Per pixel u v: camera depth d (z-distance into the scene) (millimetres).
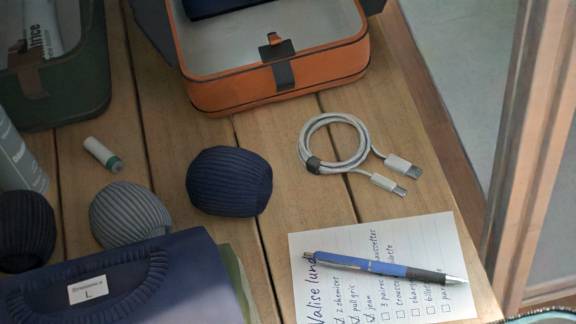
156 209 696
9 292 627
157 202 704
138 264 626
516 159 724
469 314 663
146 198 699
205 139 792
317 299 685
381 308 674
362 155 753
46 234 707
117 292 613
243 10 876
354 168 754
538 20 590
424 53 1175
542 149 732
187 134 798
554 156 731
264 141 783
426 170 744
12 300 617
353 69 776
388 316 670
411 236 708
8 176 733
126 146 798
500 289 945
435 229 709
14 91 749
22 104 765
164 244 639
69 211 763
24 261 699
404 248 703
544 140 721
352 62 767
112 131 811
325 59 755
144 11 704
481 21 1197
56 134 817
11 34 885
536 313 501
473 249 695
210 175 700
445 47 1177
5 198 710
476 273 683
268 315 683
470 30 1190
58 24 871
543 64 618
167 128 805
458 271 685
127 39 894
